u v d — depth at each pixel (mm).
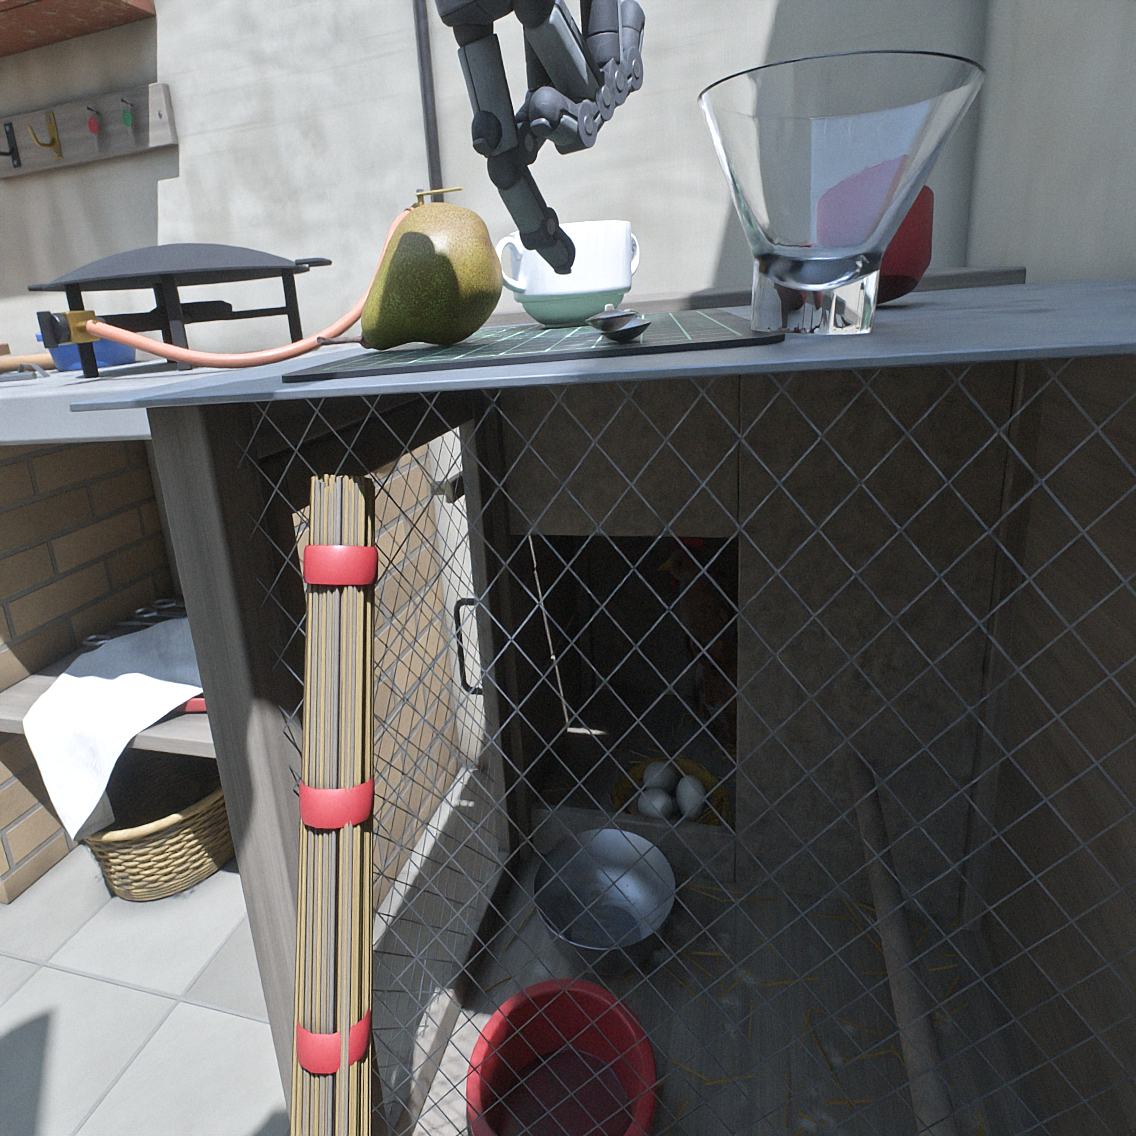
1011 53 873
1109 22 632
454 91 1200
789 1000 742
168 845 1255
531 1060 698
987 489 689
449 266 439
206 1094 959
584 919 849
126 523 1547
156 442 385
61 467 1399
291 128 1301
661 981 775
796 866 857
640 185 1155
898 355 253
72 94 1413
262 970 477
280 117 1301
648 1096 601
